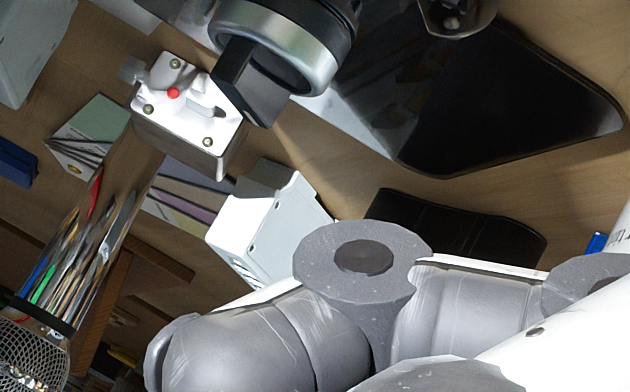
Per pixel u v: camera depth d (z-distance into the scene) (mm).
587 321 162
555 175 527
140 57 668
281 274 733
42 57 623
